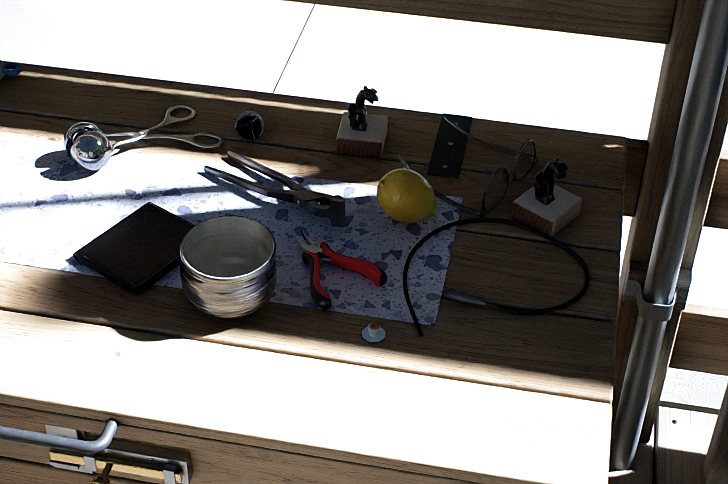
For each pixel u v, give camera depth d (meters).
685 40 1.514
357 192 1.478
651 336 1.741
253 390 1.227
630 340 1.838
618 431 1.880
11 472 1.350
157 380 1.235
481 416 1.205
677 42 1.518
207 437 1.198
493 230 1.428
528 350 1.277
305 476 1.253
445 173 1.509
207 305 1.268
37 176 1.493
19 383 1.228
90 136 1.474
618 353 1.858
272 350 1.276
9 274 1.355
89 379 1.234
